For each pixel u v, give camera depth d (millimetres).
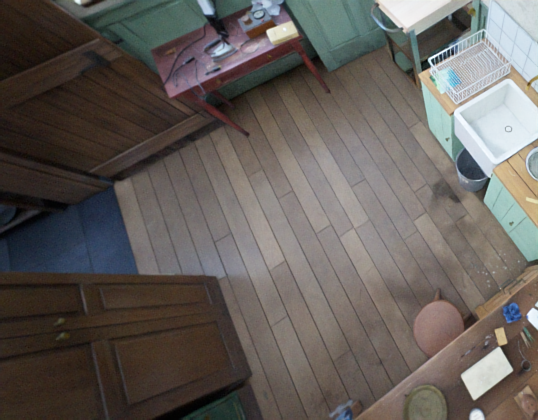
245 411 1931
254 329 2218
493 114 2144
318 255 2410
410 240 2451
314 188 2614
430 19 2203
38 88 1822
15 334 1166
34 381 1141
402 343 2184
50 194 2370
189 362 1738
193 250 2426
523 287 1522
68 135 2123
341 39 2827
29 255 2414
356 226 2494
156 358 1587
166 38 2257
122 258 2404
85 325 1387
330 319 2242
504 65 1877
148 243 2447
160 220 2515
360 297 2296
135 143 2454
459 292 2308
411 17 2107
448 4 2172
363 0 2633
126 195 2595
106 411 1279
